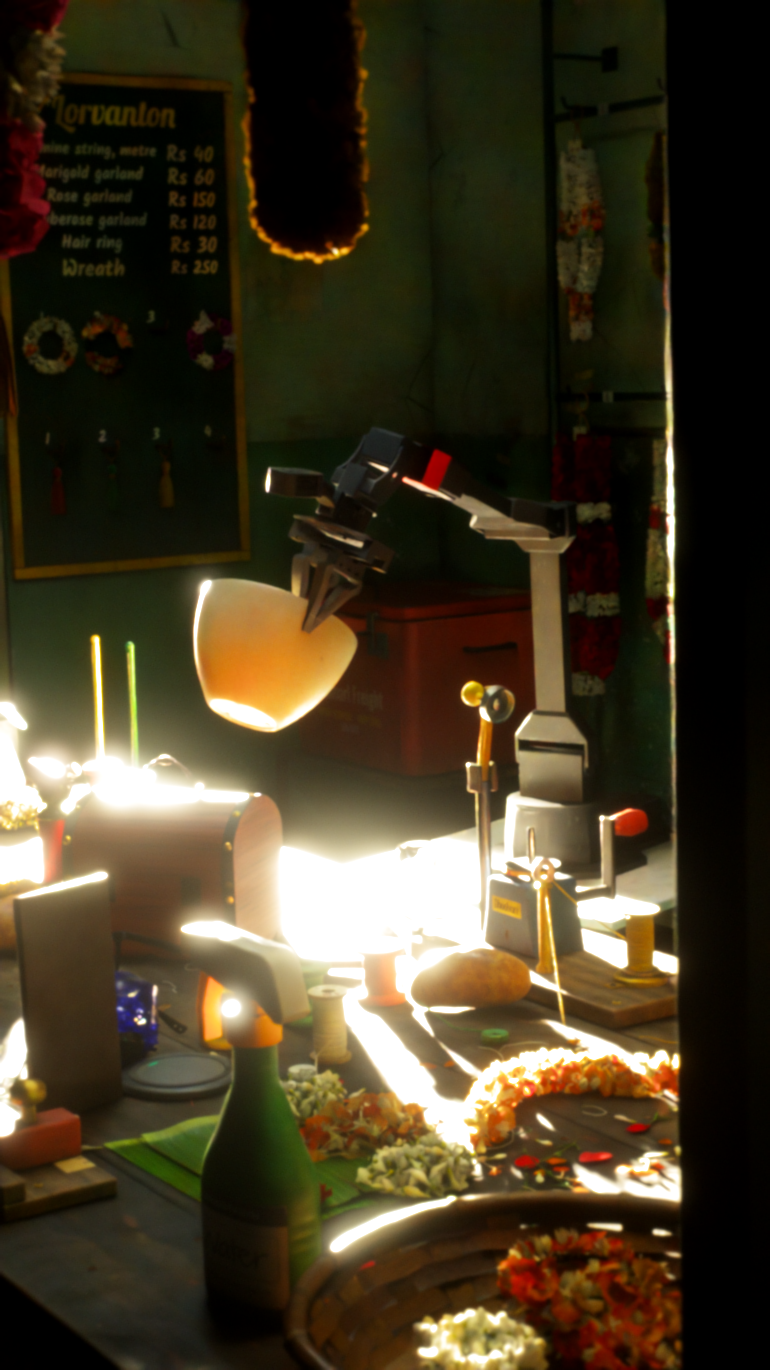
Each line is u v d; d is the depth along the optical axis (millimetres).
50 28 1174
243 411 5069
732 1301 837
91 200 4816
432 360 5377
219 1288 1315
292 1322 1158
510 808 2702
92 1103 1680
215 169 4978
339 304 5214
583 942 2037
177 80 4895
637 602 4821
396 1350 1235
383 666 4801
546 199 4655
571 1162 1545
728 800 810
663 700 4780
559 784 2692
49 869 2421
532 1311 1224
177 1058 1775
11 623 4824
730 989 820
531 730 2705
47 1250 1417
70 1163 1535
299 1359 1122
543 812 2660
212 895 2082
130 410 4918
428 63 5271
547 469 5042
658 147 4257
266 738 5216
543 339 5006
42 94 1197
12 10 1167
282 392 5150
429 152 5304
